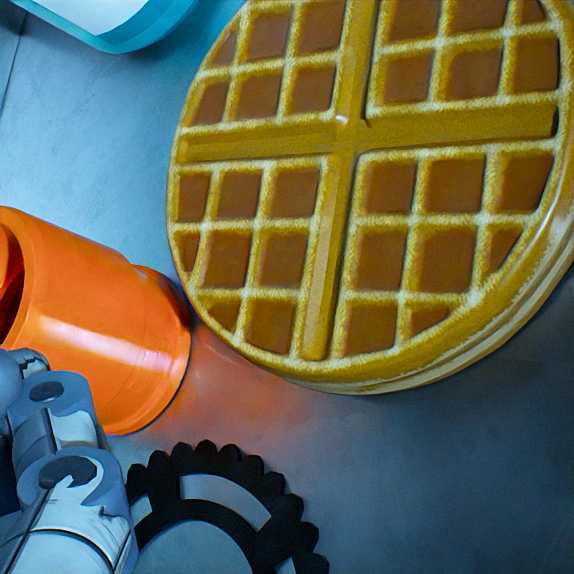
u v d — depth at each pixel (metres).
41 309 0.481
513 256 0.413
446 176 0.441
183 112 0.534
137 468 0.537
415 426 0.461
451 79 0.453
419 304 0.430
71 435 0.268
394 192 0.454
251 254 0.485
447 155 0.442
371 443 0.471
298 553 0.473
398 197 0.452
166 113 0.599
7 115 0.678
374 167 0.463
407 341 0.428
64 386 0.282
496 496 0.433
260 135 0.506
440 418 0.456
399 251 0.444
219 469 0.509
